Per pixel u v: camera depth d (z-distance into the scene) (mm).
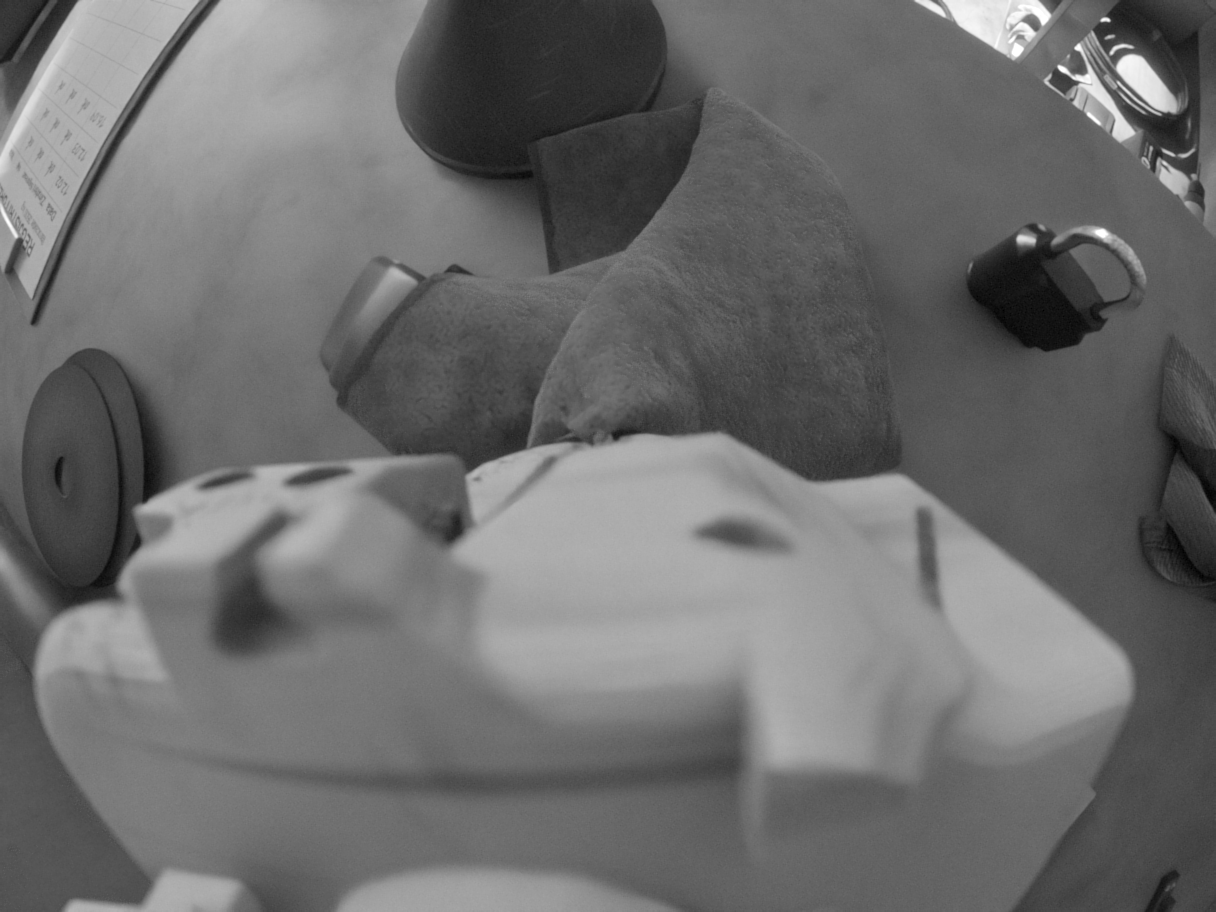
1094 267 184
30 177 252
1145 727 184
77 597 255
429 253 218
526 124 189
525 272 213
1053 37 443
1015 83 184
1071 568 190
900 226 195
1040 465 191
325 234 223
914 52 190
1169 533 180
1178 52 646
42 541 241
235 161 229
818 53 196
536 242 212
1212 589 152
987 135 188
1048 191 185
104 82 240
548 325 133
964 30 186
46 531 240
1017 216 188
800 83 197
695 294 144
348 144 221
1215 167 652
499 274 214
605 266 161
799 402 151
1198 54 633
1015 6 713
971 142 189
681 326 133
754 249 162
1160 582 183
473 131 193
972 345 194
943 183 192
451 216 216
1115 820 186
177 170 235
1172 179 686
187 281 234
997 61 184
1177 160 679
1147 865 181
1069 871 190
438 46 168
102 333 244
